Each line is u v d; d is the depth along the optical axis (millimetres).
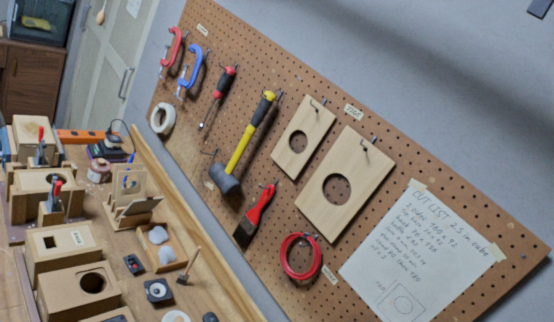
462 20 566
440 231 581
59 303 614
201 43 1057
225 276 995
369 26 692
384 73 673
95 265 729
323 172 734
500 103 531
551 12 466
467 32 561
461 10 566
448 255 571
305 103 767
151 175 1295
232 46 954
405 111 646
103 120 1777
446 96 592
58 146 1036
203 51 1050
